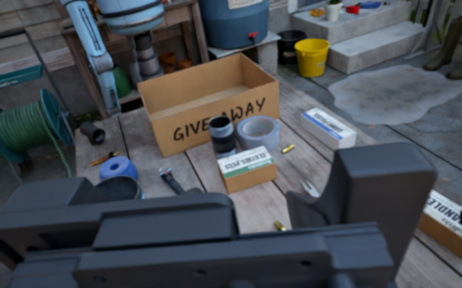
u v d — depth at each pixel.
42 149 2.424
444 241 0.507
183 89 1.000
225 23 2.293
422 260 0.500
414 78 2.475
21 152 1.983
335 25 2.703
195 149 0.824
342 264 0.057
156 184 0.736
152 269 0.056
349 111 2.236
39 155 2.204
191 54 2.833
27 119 1.793
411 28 2.855
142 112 1.028
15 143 1.806
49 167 2.216
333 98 2.411
